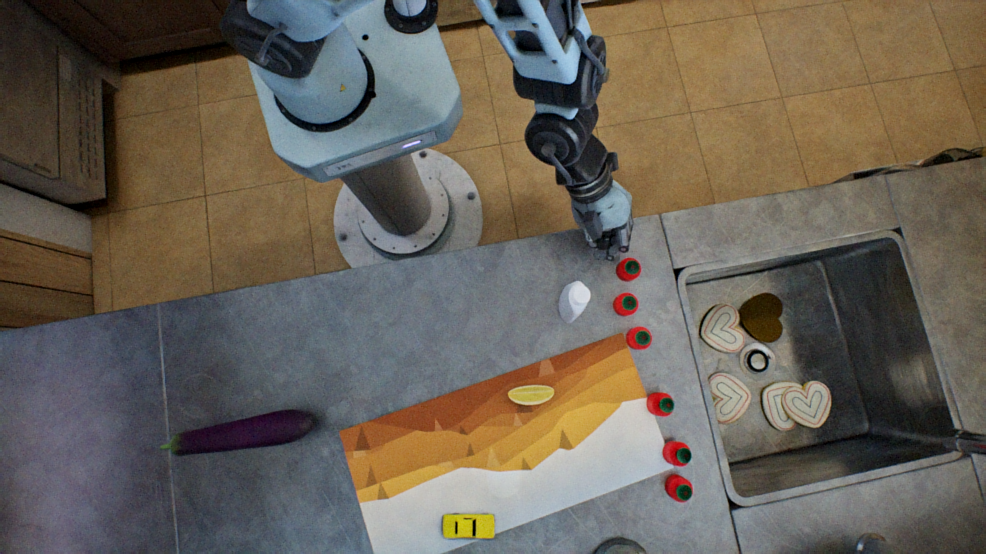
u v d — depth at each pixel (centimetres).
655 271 80.5
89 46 161.5
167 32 163.6
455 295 79.6
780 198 82.6
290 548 73.2
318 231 171.5
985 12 187.7
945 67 183.5
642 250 81.0
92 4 146.5
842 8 187.4
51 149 143.3
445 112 82.2
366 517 73.6
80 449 75.3
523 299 79.6
